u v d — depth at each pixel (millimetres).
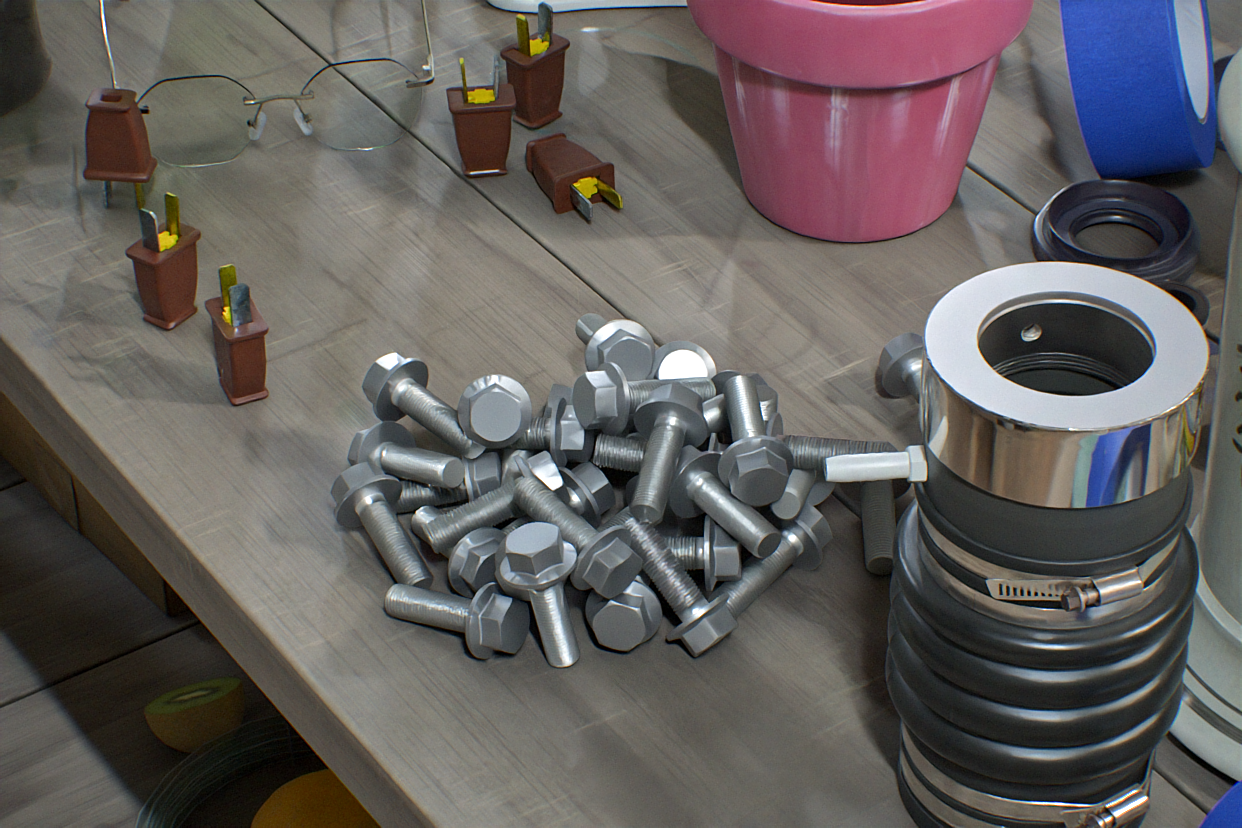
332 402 1212
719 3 1228
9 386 1262
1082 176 1334
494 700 1077
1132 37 1249
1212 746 1039
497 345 1240
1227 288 992
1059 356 969
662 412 1105
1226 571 1031
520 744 1060
